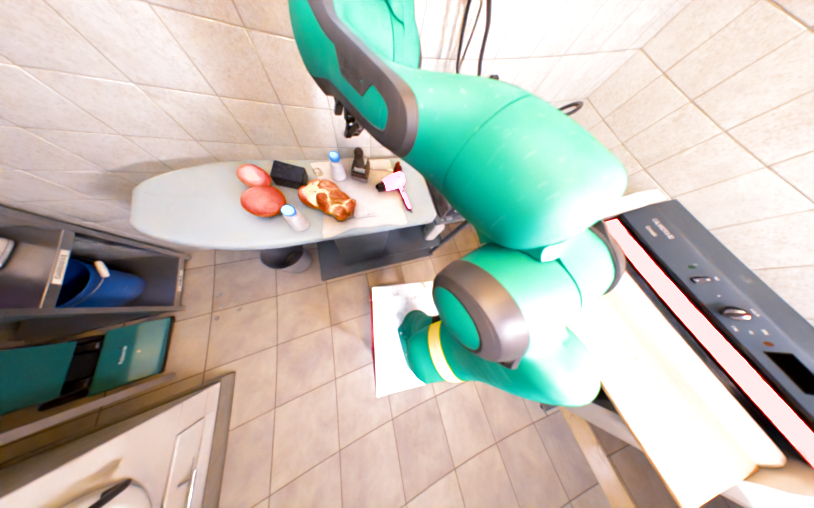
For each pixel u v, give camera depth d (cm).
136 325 115.9
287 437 116.8
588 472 142.7
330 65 23.2
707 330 74.5
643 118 89.0
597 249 19.1
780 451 71.2
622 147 94.3
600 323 76.3
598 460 146.3
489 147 15.5
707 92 77.8
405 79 18.1
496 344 15.8
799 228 70.0
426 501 120.4
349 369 131.2
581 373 20.3
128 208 93.3
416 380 71.6
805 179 68.3
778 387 69.3
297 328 133.4
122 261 125.9
